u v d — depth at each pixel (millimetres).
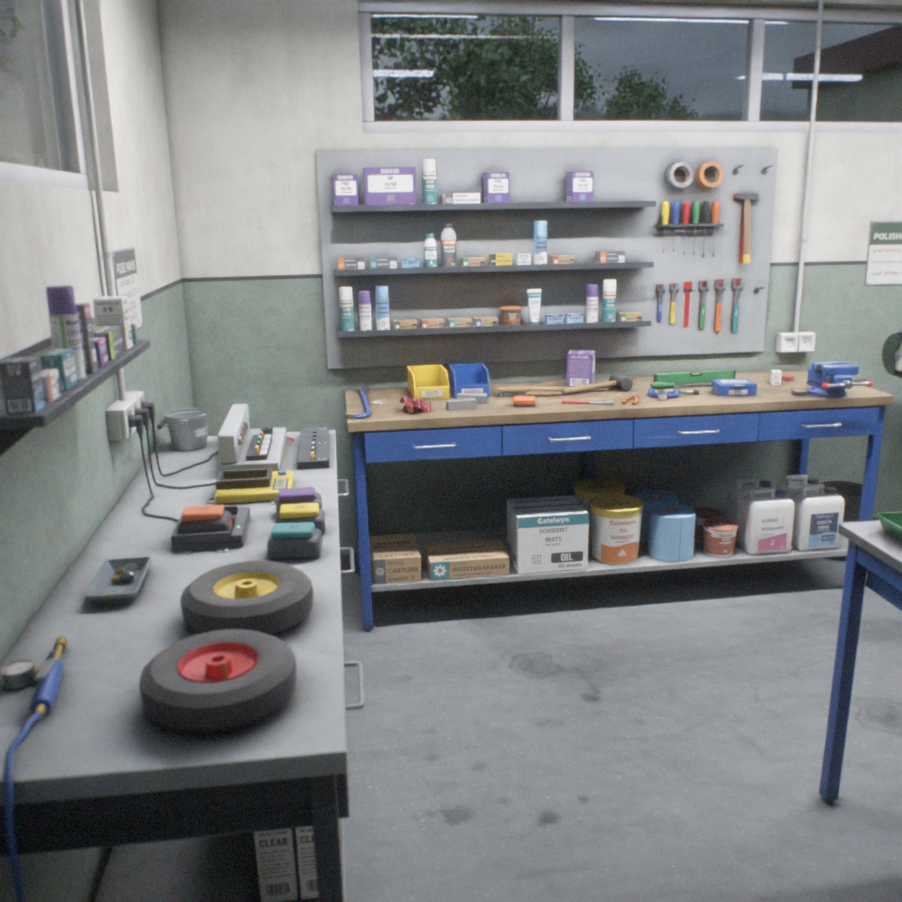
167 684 1338
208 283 3716
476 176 3738
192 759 1271
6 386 1340
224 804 1308
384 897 2177
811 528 3770
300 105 3584
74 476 2061
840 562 4175
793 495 3836
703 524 3787
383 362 3891
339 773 1295
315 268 3764
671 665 3267
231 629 1514
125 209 2726
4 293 1678
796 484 3943
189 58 3479
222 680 1356
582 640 3472
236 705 1310
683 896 2160
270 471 2503
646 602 3795
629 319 3882
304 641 1620
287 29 3502
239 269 3721
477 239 3809
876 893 2150
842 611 2347
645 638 3477
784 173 3947
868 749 2730
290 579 1712
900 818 2415
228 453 2619
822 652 3336
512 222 3811
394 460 3376
